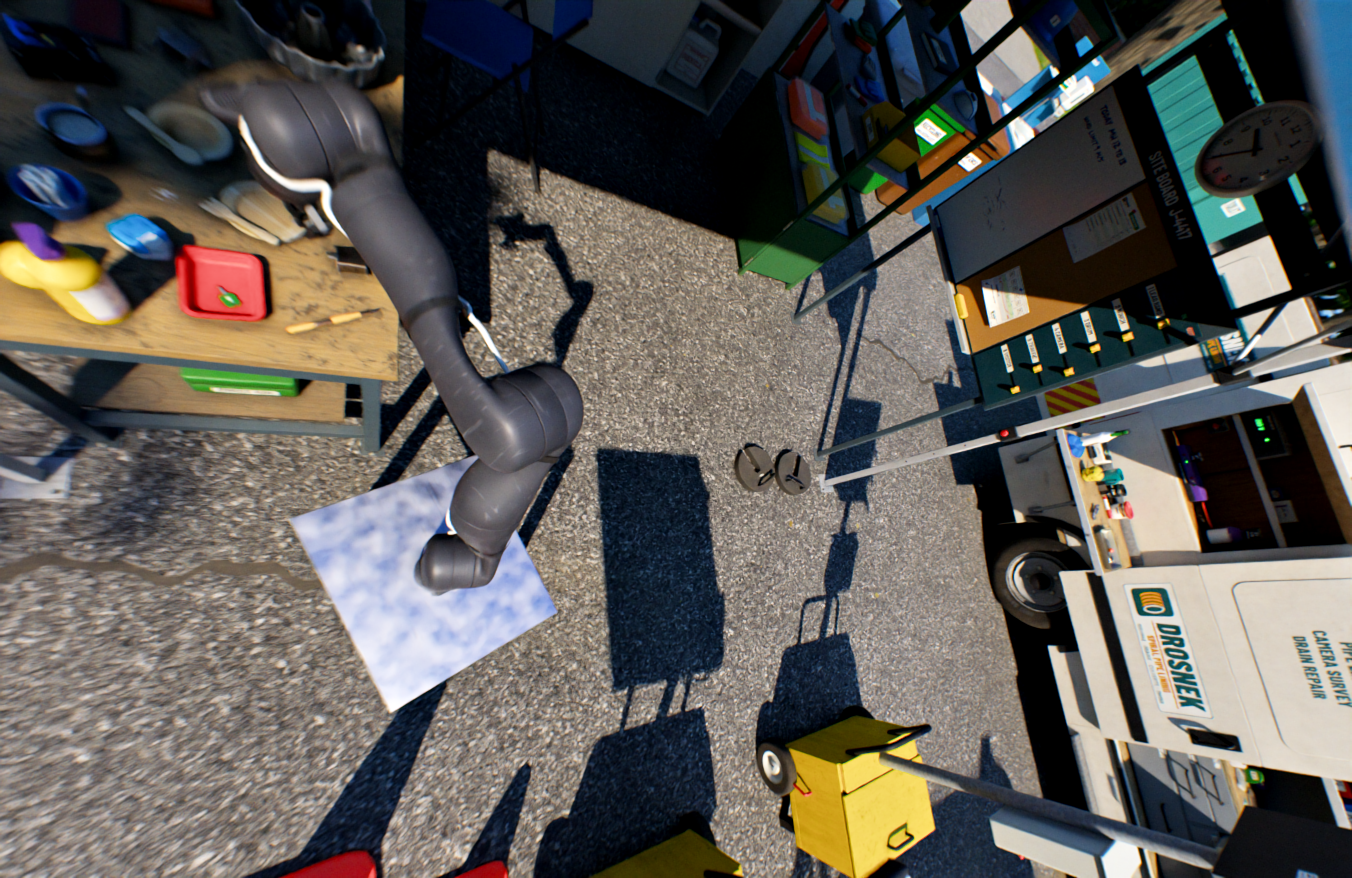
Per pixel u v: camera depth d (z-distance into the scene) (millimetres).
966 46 2169
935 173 2259
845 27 2378
